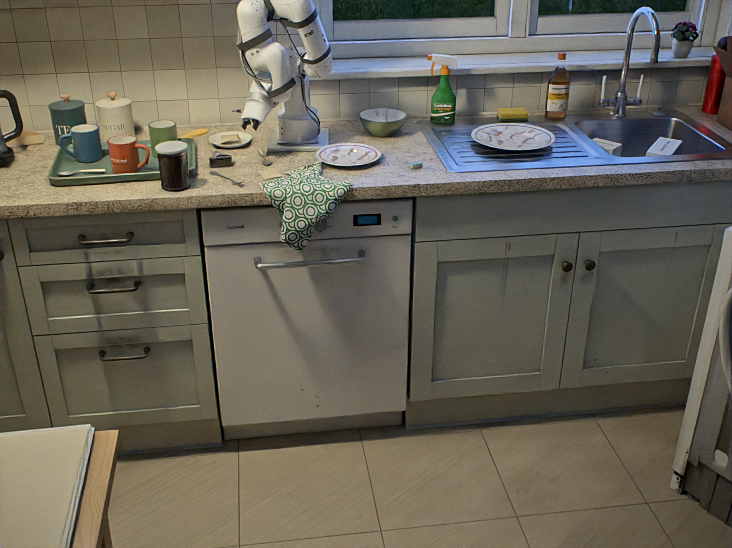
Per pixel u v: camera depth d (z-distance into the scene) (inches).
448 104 107.38
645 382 111.49
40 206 85.61
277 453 105.21
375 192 90.12
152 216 88.67
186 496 98.37
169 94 106.07
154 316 94.29
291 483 100.33
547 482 100.50
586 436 108.20
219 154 97.16
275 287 94.67
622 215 96.68
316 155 96.36
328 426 108.73
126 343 95.41
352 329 98.75
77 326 93.52
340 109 110.11
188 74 105.23
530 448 106.08
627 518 95.18
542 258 98.25
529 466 103.05
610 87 113.98
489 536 92.74
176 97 106.37
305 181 89.64
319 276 94.81
